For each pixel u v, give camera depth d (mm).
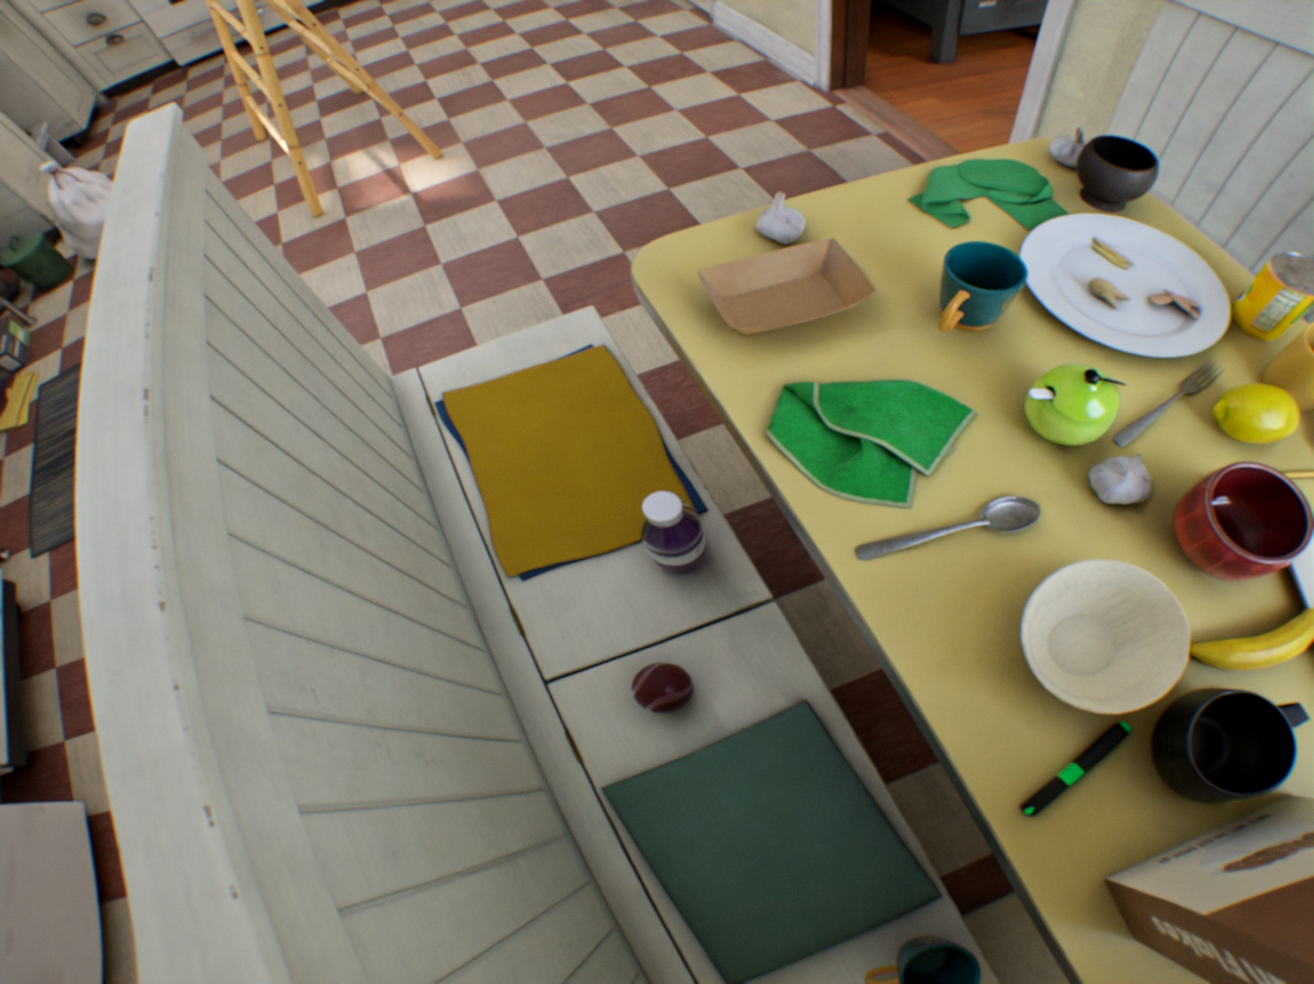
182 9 2930
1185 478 634
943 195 843
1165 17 956
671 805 801
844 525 663
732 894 734
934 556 636
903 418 694
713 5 2493
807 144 2062
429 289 1938
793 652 911
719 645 928
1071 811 505
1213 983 360
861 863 734
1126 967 433
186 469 432
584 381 1160
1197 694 490
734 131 2136
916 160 1975
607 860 806
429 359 1808
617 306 1811
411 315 1897
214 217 695
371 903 363
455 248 2011
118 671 311
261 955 240
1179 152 1091
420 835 481
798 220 815
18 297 2350
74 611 1580
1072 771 512
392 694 588
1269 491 558
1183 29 941
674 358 1706
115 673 310
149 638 318
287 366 743
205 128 2764
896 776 1191
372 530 764
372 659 590
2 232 2317
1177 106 1035
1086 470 655
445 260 1991
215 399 534
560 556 1012
